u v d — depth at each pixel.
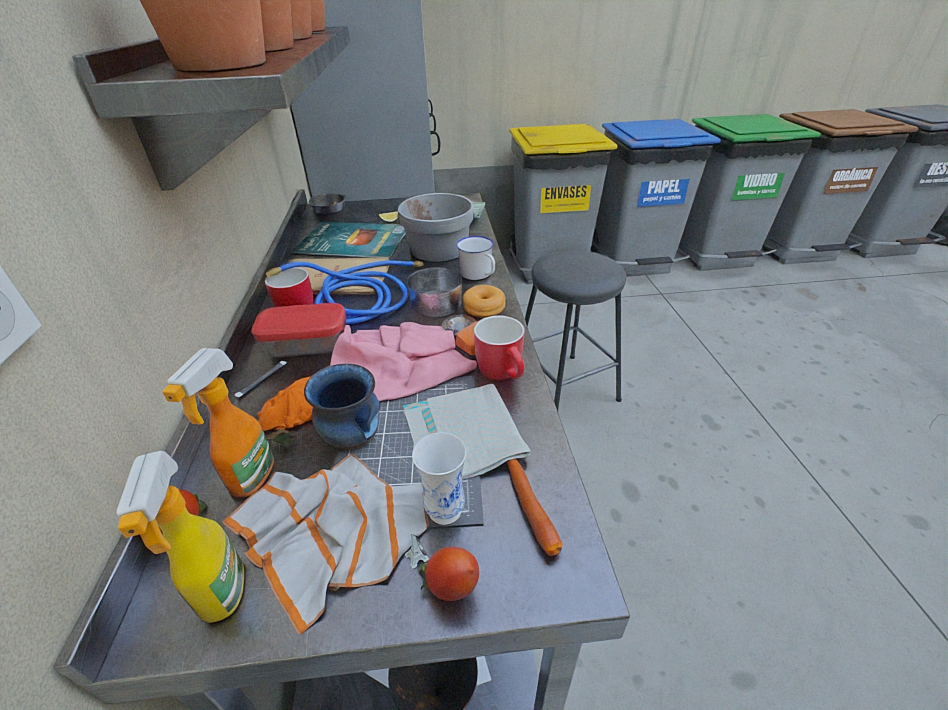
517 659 1.087
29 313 0.475
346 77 1.537
